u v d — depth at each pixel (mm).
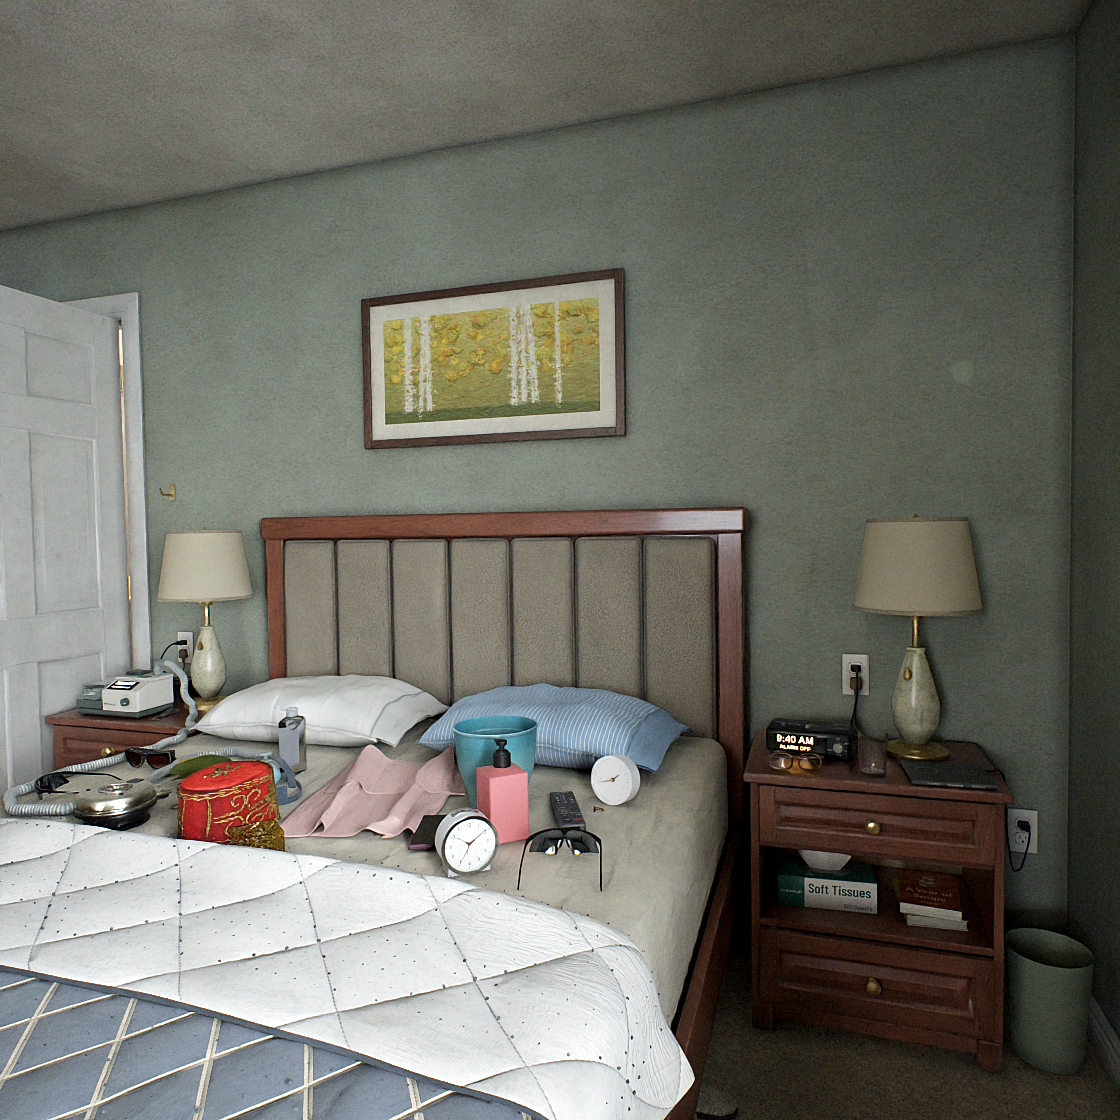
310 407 2728
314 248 2698
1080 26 1942
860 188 2151
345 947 1041
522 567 2376
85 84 2141
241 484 2832
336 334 2685
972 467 2092
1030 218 2028
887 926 1833
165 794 1625
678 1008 1436
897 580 1883
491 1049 828
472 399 2524
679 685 2235
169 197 2862
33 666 2643
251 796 1497
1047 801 2068
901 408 2141
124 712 2506
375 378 2632
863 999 1801
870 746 2068
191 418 2890
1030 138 2021
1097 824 1838
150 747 2073
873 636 2186
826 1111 1632
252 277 2782
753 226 2243
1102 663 1803
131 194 2832
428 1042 840
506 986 949
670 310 2326
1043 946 1864
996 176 2048
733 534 2201
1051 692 2055
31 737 2635
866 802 1782
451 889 1145
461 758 1614
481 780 1475
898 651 2167
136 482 2965
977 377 2080
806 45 2015
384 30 1930
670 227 2316
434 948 1034
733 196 2257
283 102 2244
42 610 2684
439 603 2469
